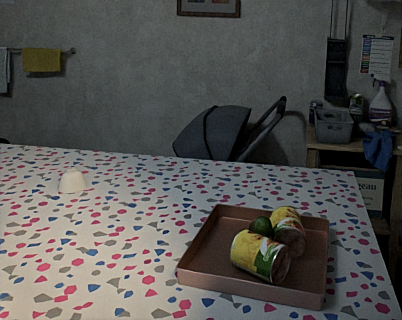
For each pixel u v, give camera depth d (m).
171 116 2.321
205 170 1.396
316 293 0.750
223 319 0.729
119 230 1.007
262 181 1.321
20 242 0.944
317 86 2.176
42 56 2.310
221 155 1.719
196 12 2.207
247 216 1.070
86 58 2.359
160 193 1.214
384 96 2.042
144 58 2.305
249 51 2.209
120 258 0.896
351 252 0.945
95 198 1.170
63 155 1.494
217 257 0.909
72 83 2.391
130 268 0.863
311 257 0.920
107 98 2.368
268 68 2.204
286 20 2.160
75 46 2.360
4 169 1.353
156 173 1.358
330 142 1.795
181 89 2.293
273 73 2.204
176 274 0.848
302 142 2.223
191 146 1.737
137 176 1.330
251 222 0.986
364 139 1.872
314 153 1.795
